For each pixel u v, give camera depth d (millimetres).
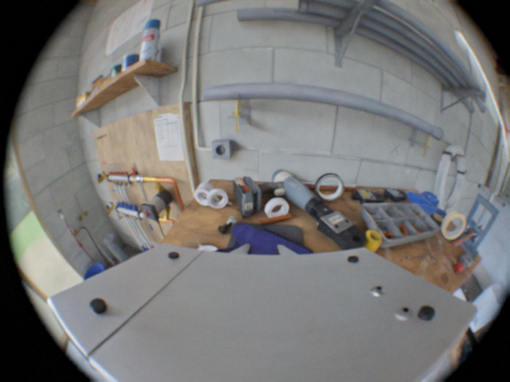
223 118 507
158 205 543
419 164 520
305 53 375
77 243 462
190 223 371
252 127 520
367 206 404
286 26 323
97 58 252
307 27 317
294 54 381
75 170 505
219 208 441
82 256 480
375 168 560
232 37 351
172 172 603
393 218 354
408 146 489
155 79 389
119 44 262
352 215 417
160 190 577
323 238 340
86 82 312
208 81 437
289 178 484
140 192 678
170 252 61
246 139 543
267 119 504
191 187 635
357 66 372
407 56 261
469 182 498
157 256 57
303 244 320
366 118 466
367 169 566
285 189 472
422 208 385
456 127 359
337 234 290
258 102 476
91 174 674
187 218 388
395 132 472
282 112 489
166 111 471
